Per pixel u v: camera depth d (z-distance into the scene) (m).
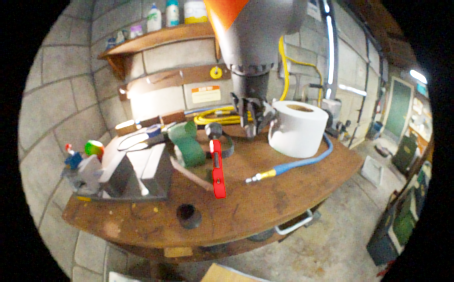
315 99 0.849
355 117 1.142
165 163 0.220
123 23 0.301
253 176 0.218
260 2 0.079
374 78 0.887
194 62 0.554
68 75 0.183
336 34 0.450
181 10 0.377
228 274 0.155
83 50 0.227
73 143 0.275
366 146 1.489
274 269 0.509
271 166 0.254
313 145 0.245
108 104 0.512
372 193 0.696
